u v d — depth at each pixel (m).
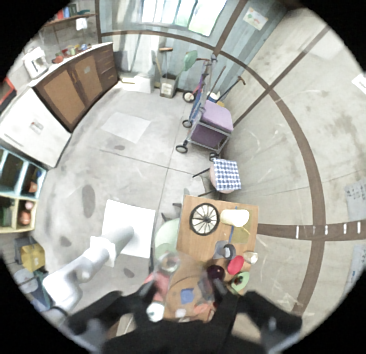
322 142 0.211
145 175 0.951
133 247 0.691
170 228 0.515
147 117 1.172
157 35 0.618
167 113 1.286
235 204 0.501
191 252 0.363
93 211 0.681
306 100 0.263
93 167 0.798
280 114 0.481
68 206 0.583
